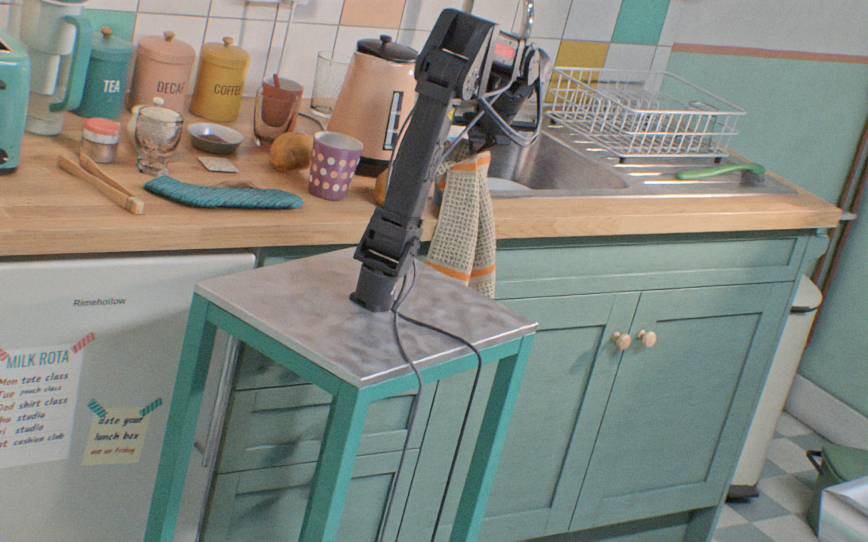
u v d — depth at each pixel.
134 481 2.816
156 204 2.682
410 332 2.527
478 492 2.769
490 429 2.734
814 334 4.836
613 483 3.647
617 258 3.335
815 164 4.532
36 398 2.625
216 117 3.140
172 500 2.628
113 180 2.683
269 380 2.923
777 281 3.667
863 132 4.565
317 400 3.011
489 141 2.898
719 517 4.189
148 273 2.649
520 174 3.658
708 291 3.539
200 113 3.141
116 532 2.841
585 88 3.886
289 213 2.790
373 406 3.112
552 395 3.399
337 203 2.891
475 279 3.005
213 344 2.549
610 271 3.339
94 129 2.769
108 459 2.762
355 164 2.885
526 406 3.367
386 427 3.156
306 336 2.424
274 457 3.009
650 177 3.514
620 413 3.542
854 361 4.728
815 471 4.579
